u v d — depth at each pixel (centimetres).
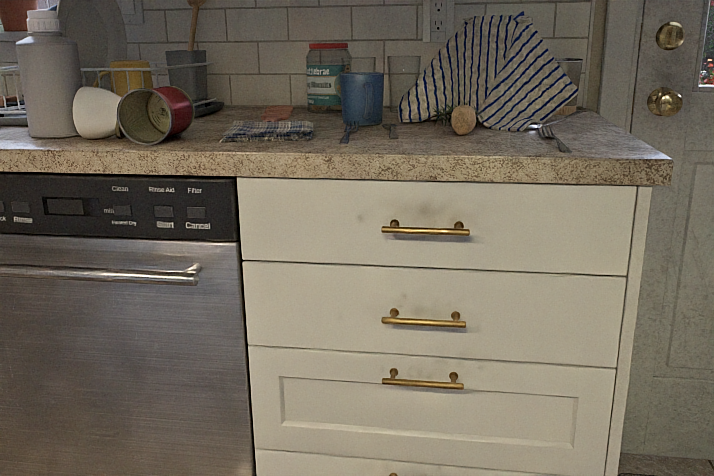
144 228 105.4
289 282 104.7
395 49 151.7
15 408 120.6
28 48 109.3
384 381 103.0
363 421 110.9
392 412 109.5
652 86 146.3
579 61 135.5
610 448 104.2
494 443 107.3
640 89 146.9
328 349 107.3
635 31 142.1
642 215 92.9
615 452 104.3
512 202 95.3
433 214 97.7
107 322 112.0
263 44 156.2
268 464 115.7
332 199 99.5
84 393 117.1
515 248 97.2
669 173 89.8
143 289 109.0
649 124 148.7
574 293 97.8
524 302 99.4
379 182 97.5
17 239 110.0
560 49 146.1
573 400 103.7
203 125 128.7
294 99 158.9
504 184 94.7
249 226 102.9
